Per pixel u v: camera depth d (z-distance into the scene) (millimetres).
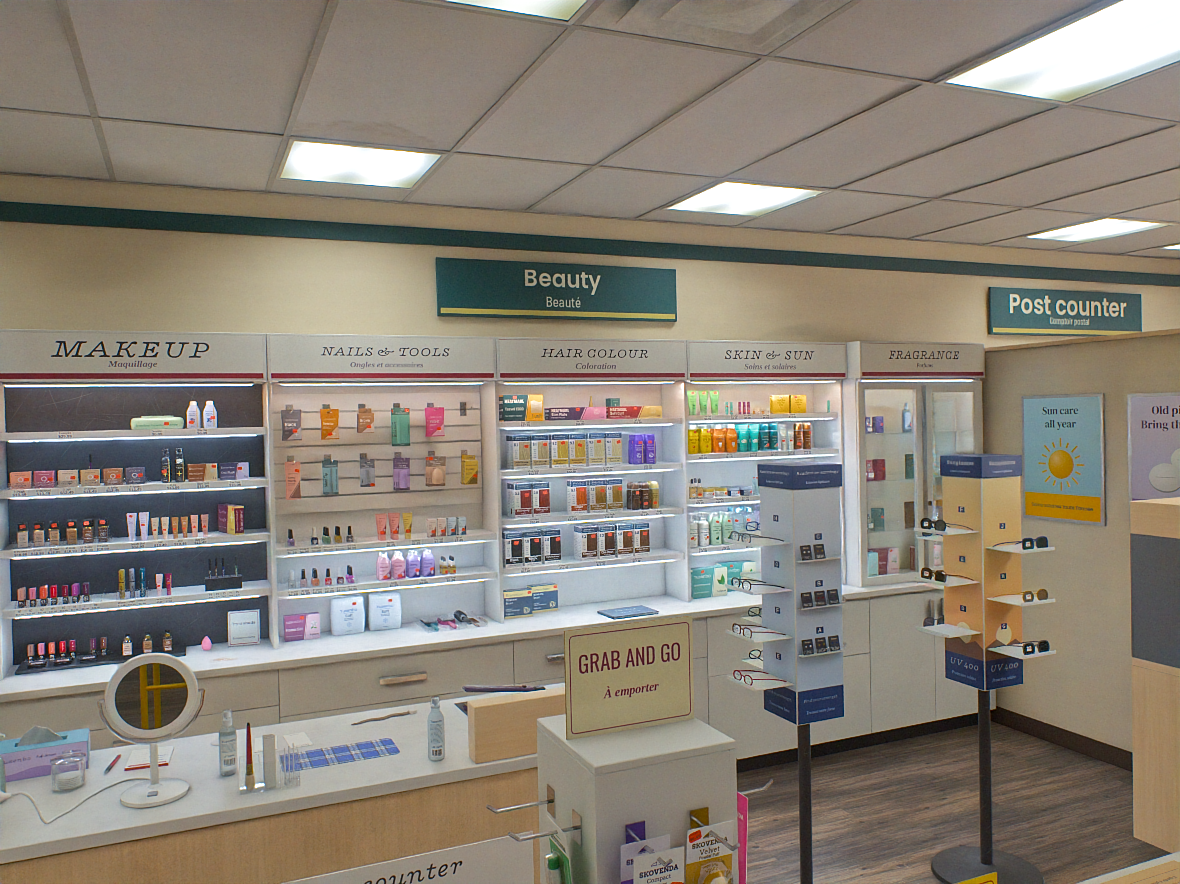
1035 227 5309
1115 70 2852
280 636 4139
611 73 2796
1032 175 4127
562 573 4675
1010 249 5913
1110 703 4686
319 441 4178
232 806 2172
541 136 3401
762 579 3285
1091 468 4734
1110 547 4663
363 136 3356
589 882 1195
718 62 2727
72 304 3820
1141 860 3692
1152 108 3238
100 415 3846
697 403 4981
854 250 5419
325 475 4091
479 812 2402
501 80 2835
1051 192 4460
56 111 3019
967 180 4192
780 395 4960
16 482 3565
